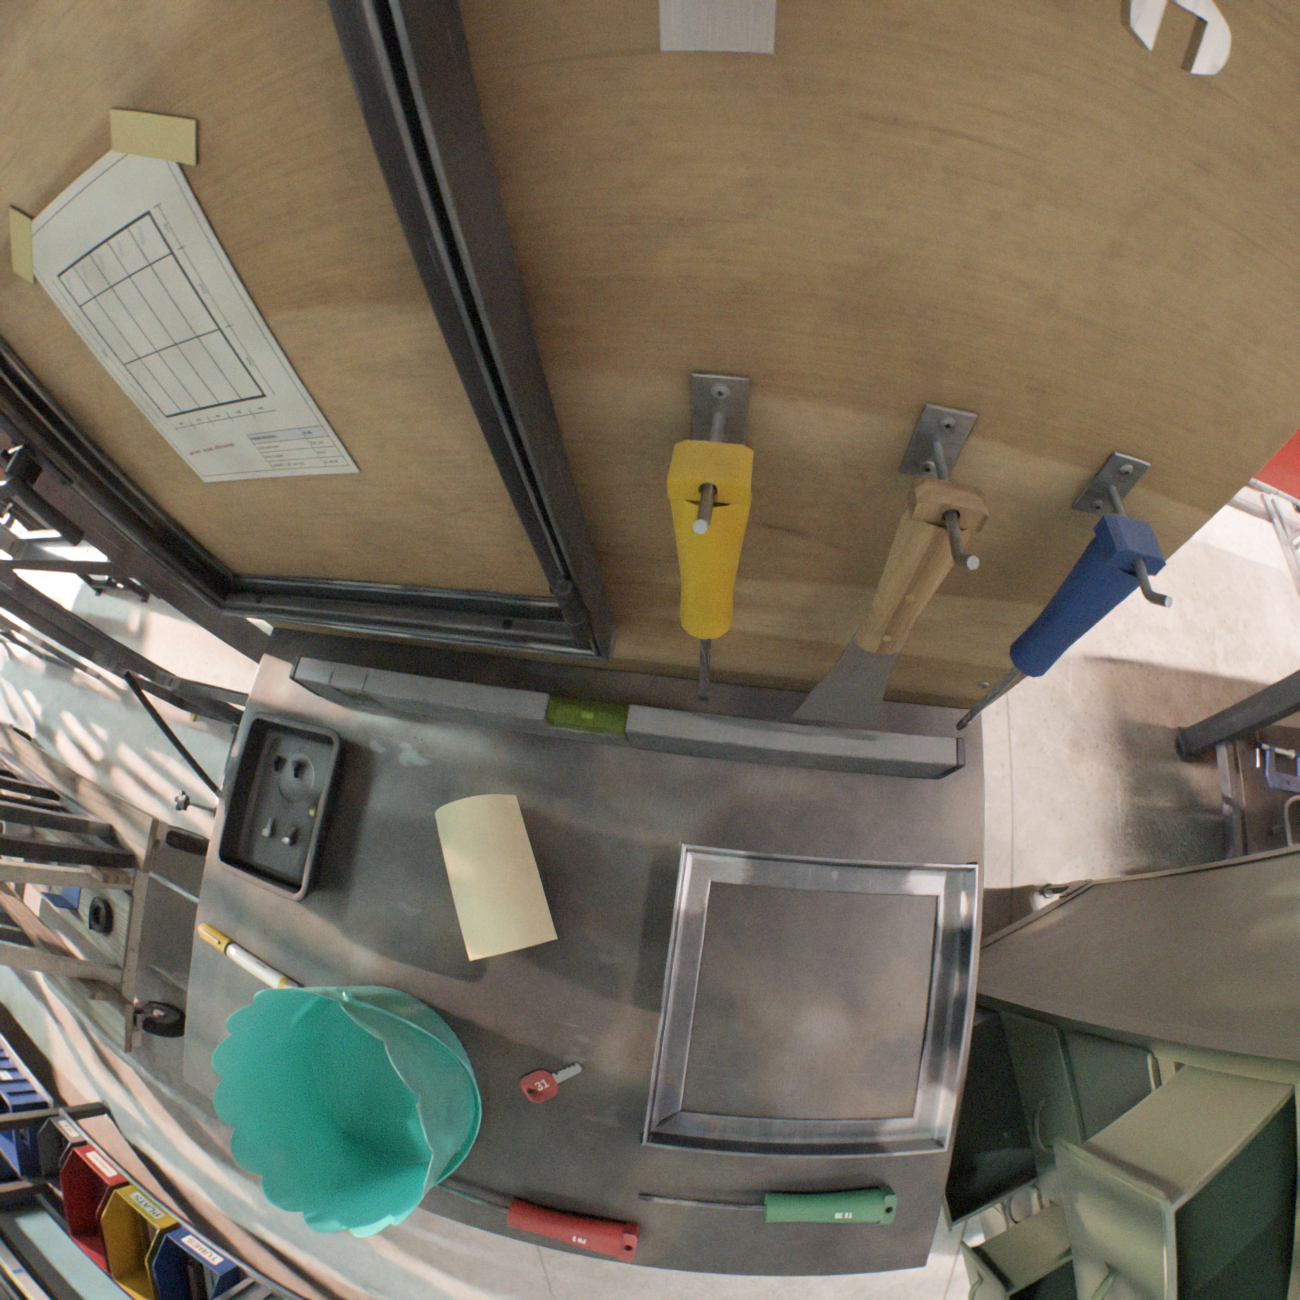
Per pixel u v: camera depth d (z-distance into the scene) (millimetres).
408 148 92
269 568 382
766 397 201
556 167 121
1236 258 91
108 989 719
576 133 111
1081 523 228
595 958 394
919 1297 735
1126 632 1468
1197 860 1167
